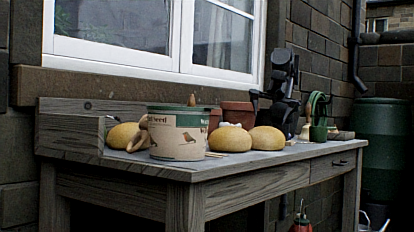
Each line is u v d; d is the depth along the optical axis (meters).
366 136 3.104
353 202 1.835
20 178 1.091
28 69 1.060
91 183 0.995
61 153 1.017
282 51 1.292
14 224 1.077
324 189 3.107
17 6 1.056
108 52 1.436
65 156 1.007
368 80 3.578
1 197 1.050
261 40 2.336
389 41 3.481
